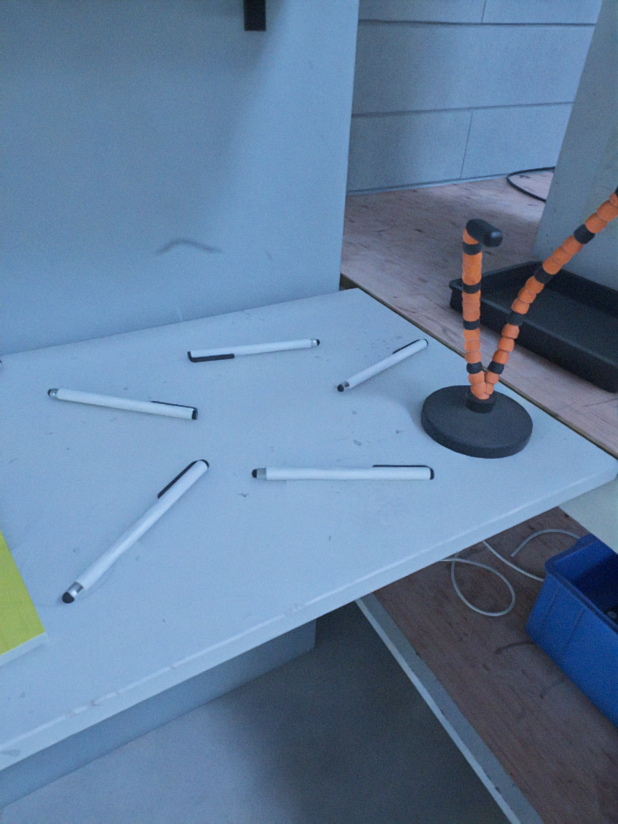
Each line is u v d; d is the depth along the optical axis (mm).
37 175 476
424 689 886
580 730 843
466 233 345
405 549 359
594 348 585
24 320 532
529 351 583
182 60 485
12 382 500
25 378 506
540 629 928
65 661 291
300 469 405
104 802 920
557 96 1192
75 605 318
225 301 625
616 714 837
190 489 397
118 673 286
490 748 817
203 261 588
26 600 310
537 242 804
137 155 505
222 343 573
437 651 935
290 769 967
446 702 868
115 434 445
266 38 508
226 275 609
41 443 432
